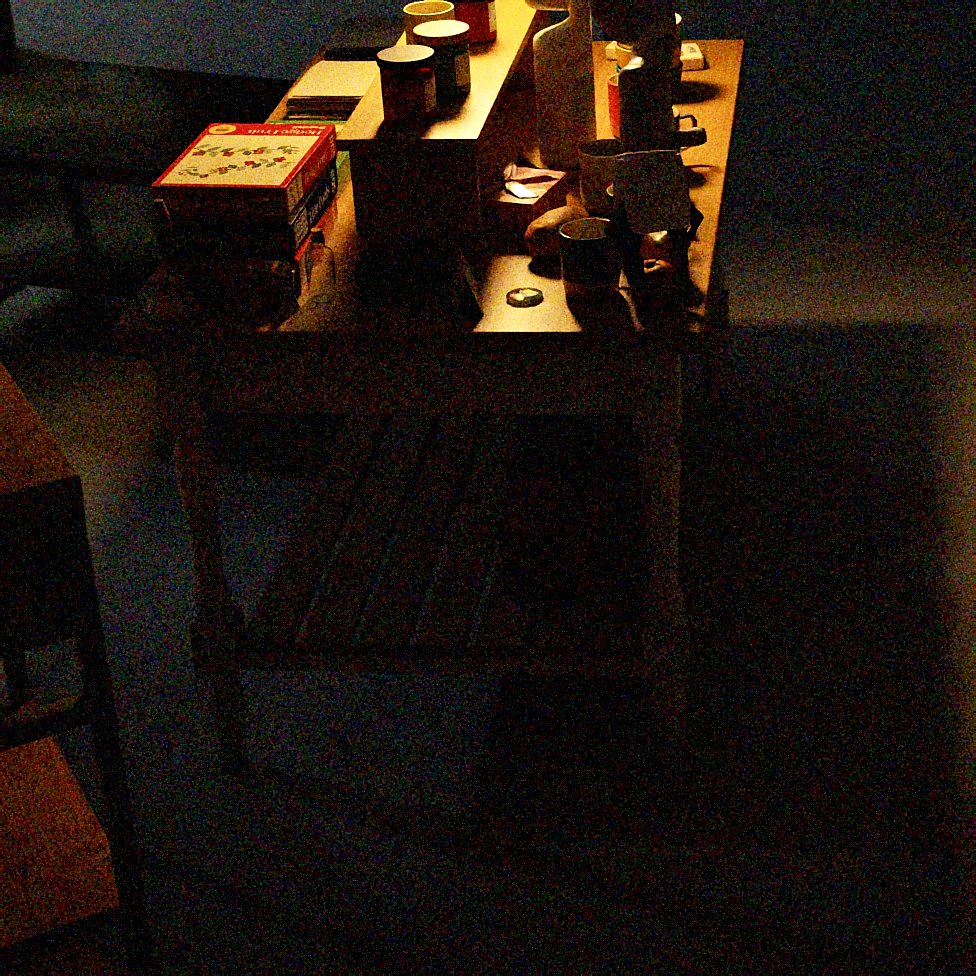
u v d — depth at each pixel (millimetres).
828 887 2947
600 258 2901
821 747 3240
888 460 4058
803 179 5433
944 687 3371
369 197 3065
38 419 2113
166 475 4115
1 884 2269
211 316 2937
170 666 3510
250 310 2933
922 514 3868
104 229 4853
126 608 3679
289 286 2921
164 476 4111
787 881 2961
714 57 3914
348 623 3193
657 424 2930
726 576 3699
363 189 3060
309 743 3300
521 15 3526
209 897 2977
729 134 3532
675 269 2911
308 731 3329
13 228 4880
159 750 3298
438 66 3127
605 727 3308
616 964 2823
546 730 3307
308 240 3036
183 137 4542
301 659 3155
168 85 4874
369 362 2959
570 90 3329
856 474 4013
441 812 3131
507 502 3534
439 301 2954
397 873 3009
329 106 3613
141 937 2227
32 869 2290
